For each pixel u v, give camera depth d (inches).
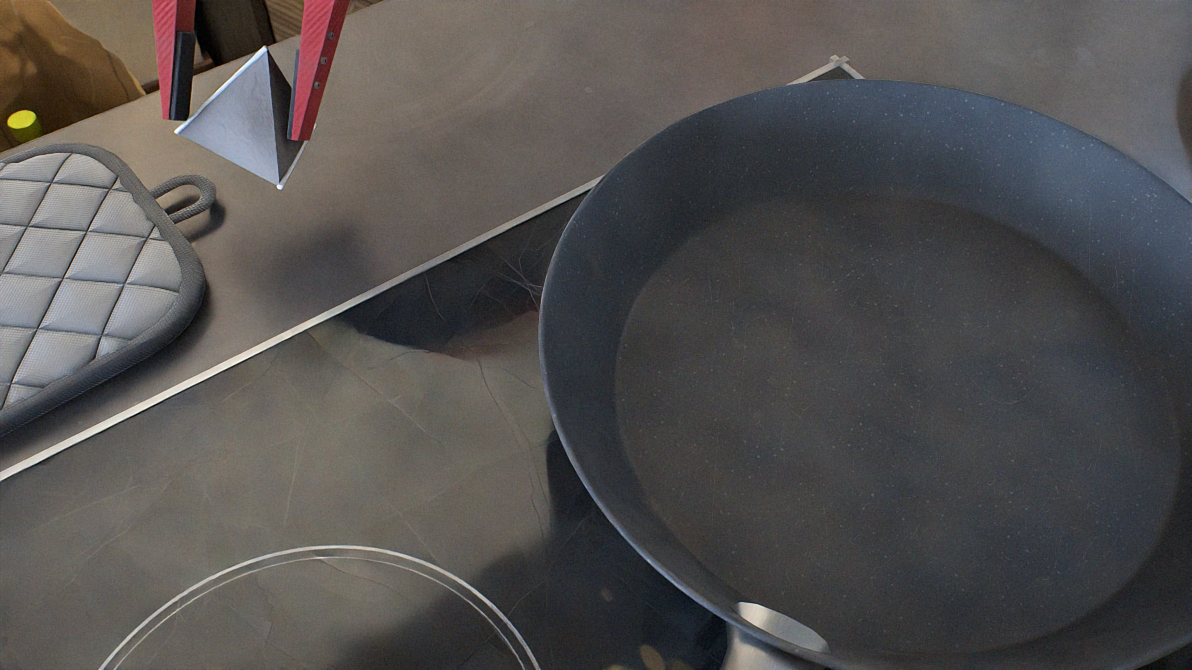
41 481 15.04
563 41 20.76
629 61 20.44
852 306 16.60
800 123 17.56
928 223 17.59
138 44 67.82
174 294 16.72
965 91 17.30
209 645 13.71
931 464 15.02
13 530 14.61
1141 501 14.70
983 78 20.20
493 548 14.49
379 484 15.03
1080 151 16.83
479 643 13.74
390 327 16.59
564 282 15.31
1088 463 15.04
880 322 16.43
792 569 14.12
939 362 16.01
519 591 14.14
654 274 16.93
